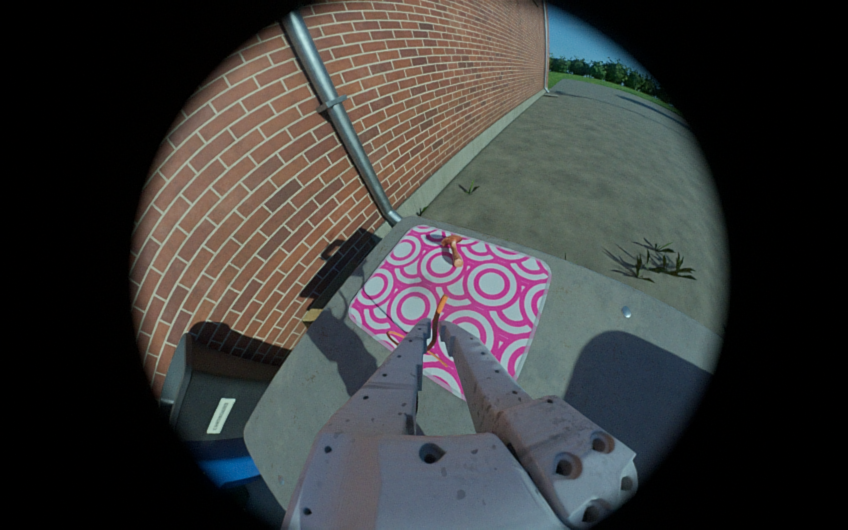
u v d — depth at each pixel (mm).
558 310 205
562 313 202
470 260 274
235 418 450
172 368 309
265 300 737
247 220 557
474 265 268
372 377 50
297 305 910
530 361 183
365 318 259
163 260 293
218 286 522
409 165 1226
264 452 164
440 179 1593
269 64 307
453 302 243
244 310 651
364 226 1126
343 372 223
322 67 420
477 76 1344
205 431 308
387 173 1096
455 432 161
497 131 2272
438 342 218
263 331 764
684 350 116
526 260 252
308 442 173
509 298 227
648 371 130
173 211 288
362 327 252
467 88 1324
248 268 624
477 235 303
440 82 1045
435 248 304
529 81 2771
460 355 67
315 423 188
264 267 689
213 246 466
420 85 932
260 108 396
